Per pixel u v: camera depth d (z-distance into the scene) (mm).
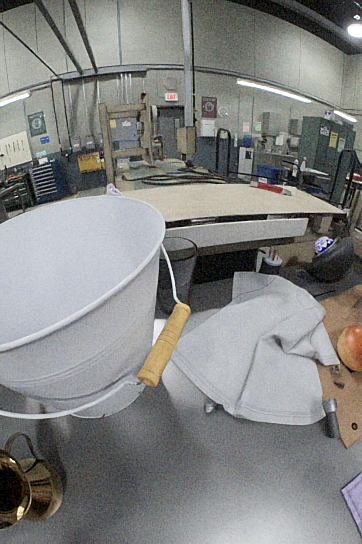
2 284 265
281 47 3274
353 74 3442
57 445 223
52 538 111
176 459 219
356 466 154
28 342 91
